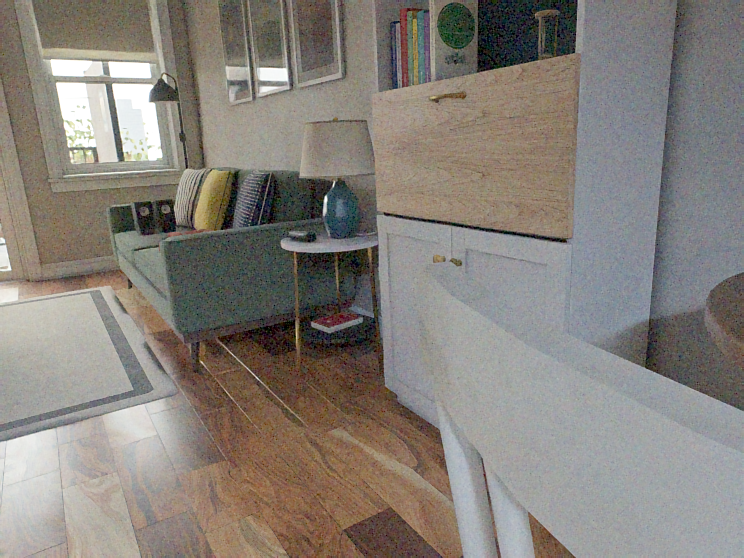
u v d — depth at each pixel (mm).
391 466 1647
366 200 2600
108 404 2145
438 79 1595
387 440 1791
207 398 2161
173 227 3654
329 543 1343
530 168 1255
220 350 2674
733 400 1307
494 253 1403
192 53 4643
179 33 4629
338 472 1630
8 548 1389
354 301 2882
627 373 170
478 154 1392
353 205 2228
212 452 1772
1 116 4085
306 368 2405
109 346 2800
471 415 253
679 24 1269
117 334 2982
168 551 1345
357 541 1345
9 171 4174
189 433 1899
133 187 4657
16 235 4377
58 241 4438
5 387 2360
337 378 2286
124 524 1452
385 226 1829
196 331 2345
